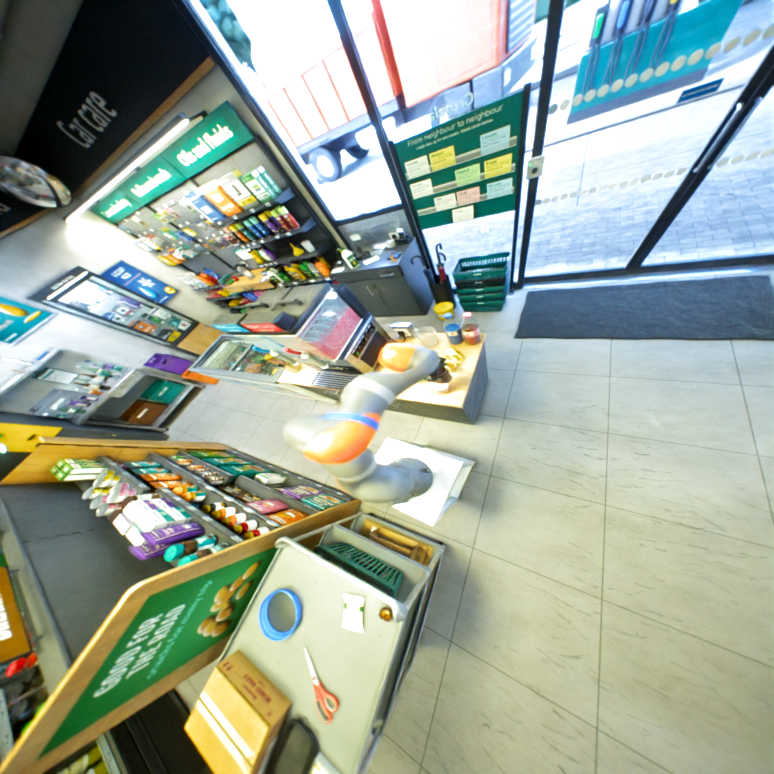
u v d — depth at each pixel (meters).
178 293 3.544
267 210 2.042
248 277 2.995
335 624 0.854
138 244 3.050
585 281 2.254
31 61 1.502
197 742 0.742
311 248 2.276
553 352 1.973
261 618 0.926
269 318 0.810
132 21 1.228
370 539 1.388
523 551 1.365
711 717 0.920
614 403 1.617
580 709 1.026
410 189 1.703
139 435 2.900
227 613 0.982
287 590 0.958
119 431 2.775
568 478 1.479
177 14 1.171
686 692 0.965
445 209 1.782
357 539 1.278
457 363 1.232
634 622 1.101
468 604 1.323
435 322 2.650
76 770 1.198
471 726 1.098
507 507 1.504
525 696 1.092
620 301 2.013
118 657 0.690
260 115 1.513
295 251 2.365
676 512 1.245
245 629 0.943
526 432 1.706
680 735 0.921
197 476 1.645
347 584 0.908
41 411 2.507
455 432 1.885
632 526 1.272
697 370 1.558
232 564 0.956
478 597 1.324
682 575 1.128
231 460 2.158
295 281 2.759
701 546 1.156
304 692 0.783
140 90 1.513
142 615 0.721
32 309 2.530
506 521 1.467
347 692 0.749
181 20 1.188
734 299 1.714
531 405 1.798
